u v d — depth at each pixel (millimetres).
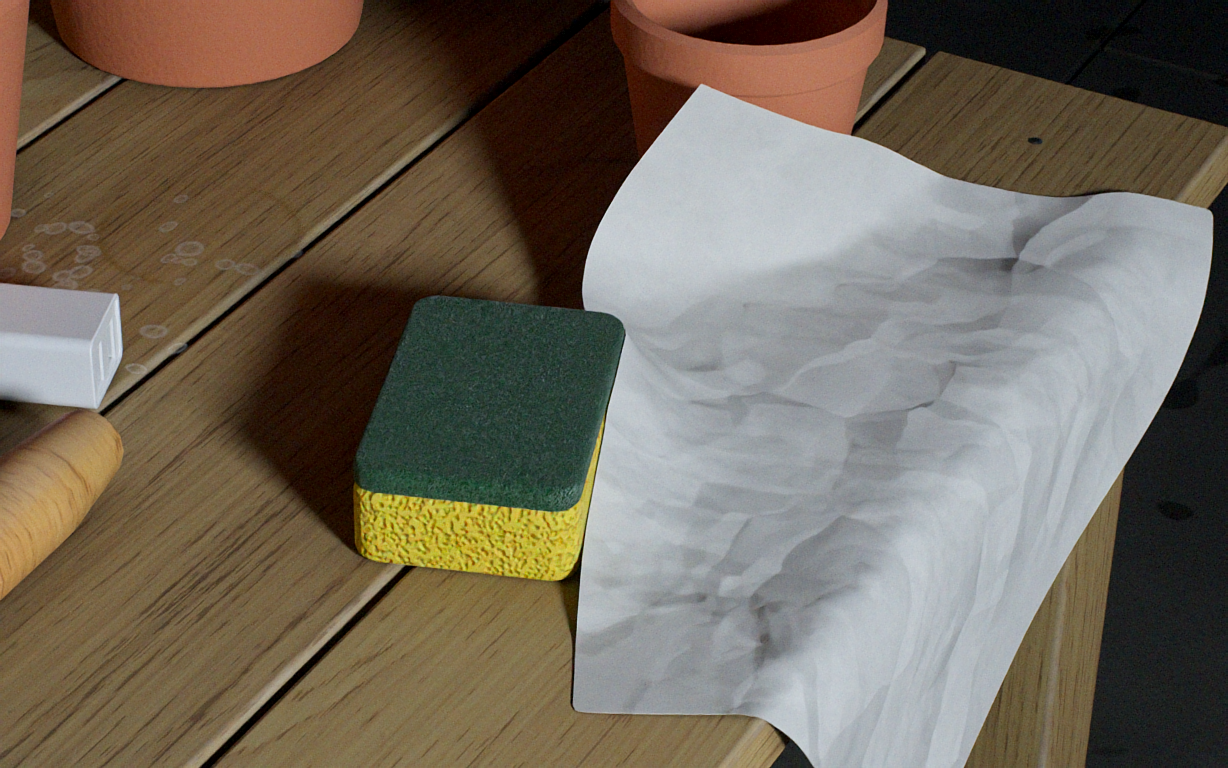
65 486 882
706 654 865
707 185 1012
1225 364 2518
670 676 857
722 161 1008
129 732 833
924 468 939
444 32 1170
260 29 1116
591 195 1073
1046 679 1188
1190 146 1111
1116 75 2922
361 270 1029
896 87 1152
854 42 1002
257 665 858
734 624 876
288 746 830
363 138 1102
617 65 1151
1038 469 983
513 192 1073
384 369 981
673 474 926
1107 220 1063
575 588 890
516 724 840
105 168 1080
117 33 1118
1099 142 1112
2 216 1031
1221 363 2519
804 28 1063
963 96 1138
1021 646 1186
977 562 952
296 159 1088
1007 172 1092
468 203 1066
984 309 1014
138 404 961
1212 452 2415
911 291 1024
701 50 991
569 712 844
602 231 1007
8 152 1018
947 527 928
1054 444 990
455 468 881
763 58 990
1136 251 1050
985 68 1156
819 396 971
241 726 841
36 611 875
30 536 865
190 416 957
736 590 890
